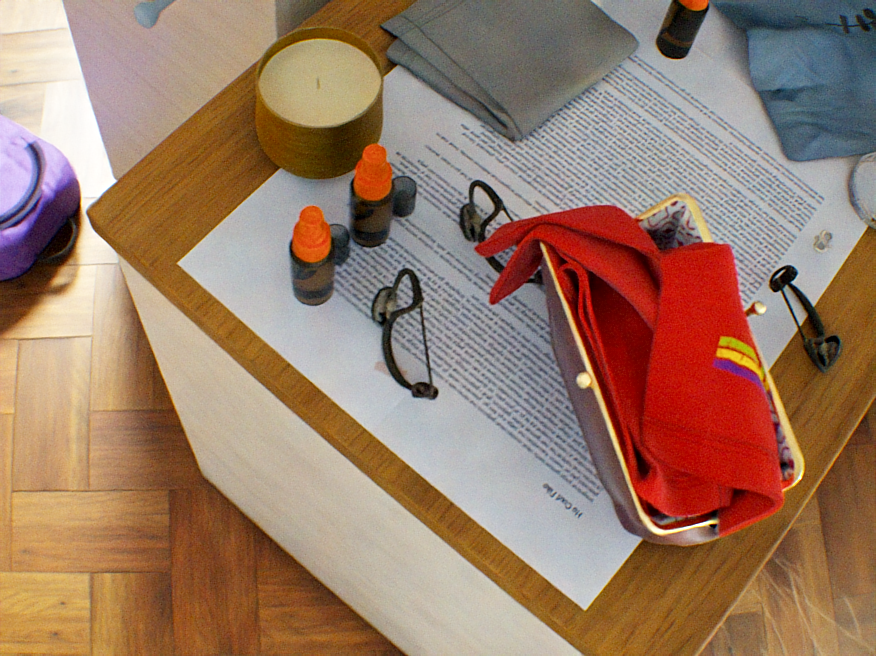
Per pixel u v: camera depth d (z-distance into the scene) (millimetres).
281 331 737
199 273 748
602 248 650
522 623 797
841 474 1527
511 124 805
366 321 746
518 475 712
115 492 1413
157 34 1053
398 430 717
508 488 708
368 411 720
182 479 1431
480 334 750
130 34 1103
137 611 1351
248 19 896
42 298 1514
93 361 1484
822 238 809
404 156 802
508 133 812
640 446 611
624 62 860
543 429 727
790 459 611
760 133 847
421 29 844
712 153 833
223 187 777
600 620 678
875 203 832
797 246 807
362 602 1276
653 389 632
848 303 792
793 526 1488
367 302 752
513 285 725
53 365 1475
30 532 1375
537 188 802
